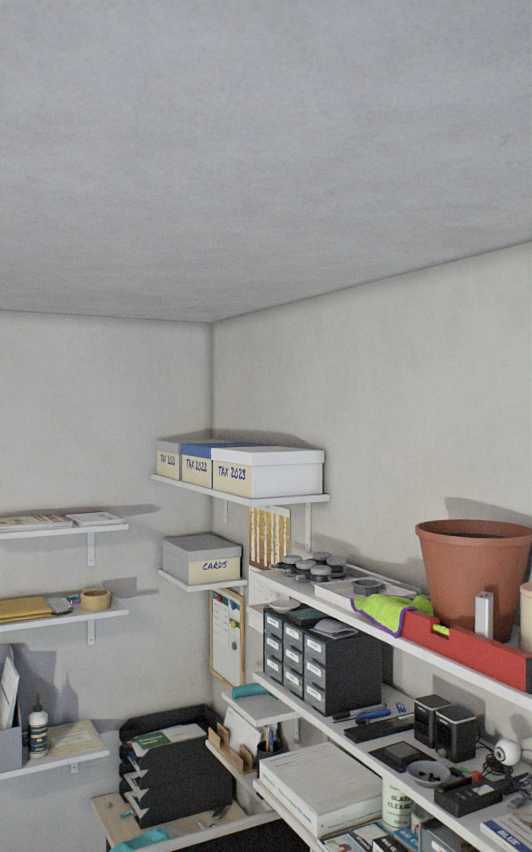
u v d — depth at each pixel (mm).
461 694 1551
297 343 2168
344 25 597
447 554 1272
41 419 2458
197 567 2417
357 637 1628
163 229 1288
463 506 1542
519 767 1374
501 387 1444
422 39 619
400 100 743
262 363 2373
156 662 2665
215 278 1780
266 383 2349
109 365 2564
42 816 2483
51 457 2476
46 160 927
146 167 953
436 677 1622
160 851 1657
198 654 2743
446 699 1593
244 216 1198
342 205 1131
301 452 1984
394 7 570
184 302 2194
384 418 1787
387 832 1615
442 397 1599
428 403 1640
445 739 1403
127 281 1827
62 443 2492
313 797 1676
